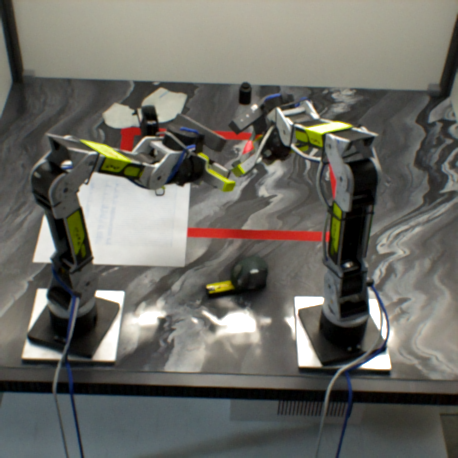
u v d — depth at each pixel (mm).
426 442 2251
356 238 1607
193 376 1664
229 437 2243
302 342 1713
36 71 2349
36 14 2221
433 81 2354
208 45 2281
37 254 1880
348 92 2359
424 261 1903
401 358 1708
